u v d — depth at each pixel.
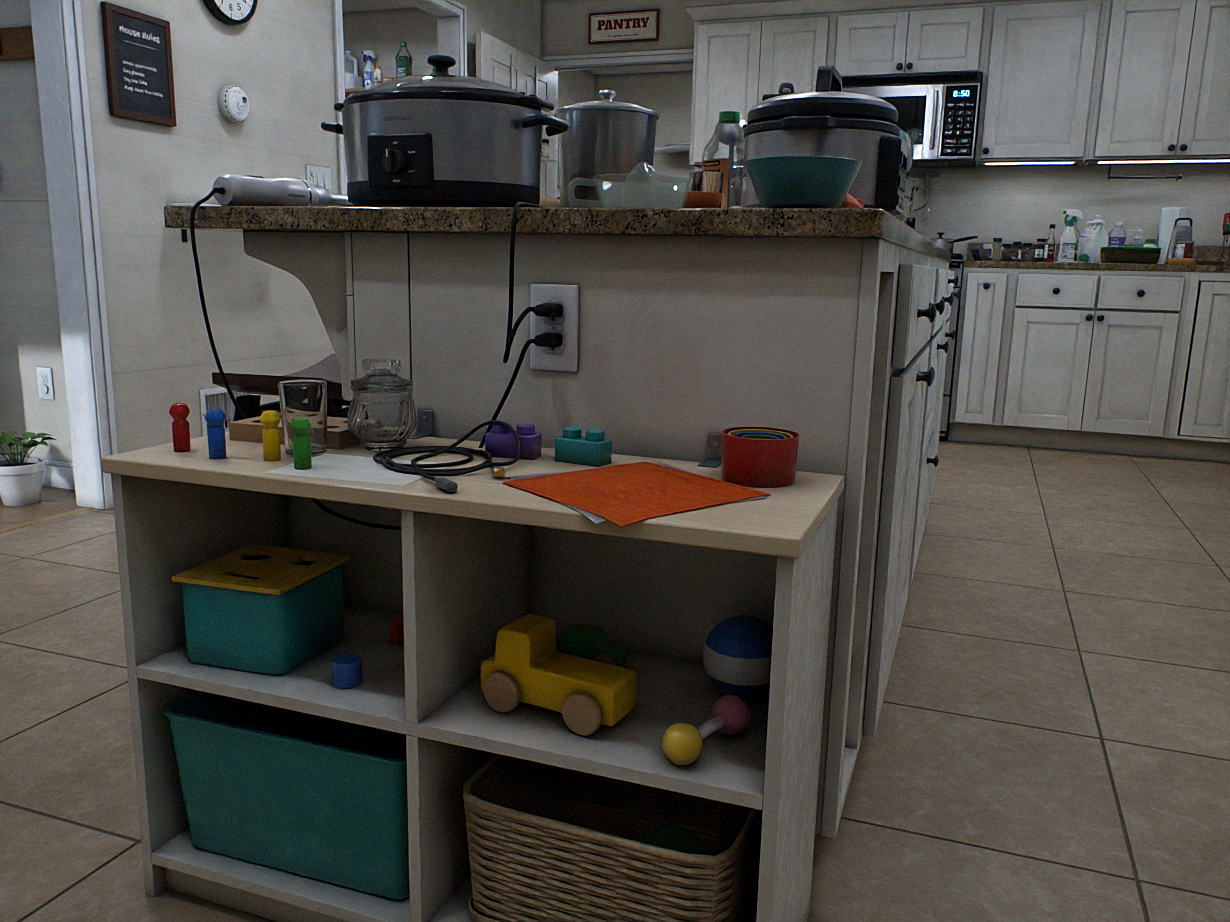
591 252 1.253
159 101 3.277
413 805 1.113
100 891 1.301
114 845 1.403
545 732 1.077
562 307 1.271
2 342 3.506
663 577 1.276
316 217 1.348
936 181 5.333
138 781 1.262
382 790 1.154
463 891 1.215
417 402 1.384
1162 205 4.986
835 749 1.258
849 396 1.173
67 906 1.270
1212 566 2.910
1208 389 4.506
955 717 1.874
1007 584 2.691
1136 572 2.831
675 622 1.281
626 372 1.266
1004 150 4.894
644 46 5.749
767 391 1.206
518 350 1.314
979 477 4.109
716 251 1.197
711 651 1.151
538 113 1.467
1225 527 3.376
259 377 1.784
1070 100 4.760
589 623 1.326
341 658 1.185
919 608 2.480
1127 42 4.635
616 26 5.767
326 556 1.311
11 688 1.899
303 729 1.497
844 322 1.159
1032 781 1.644
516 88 5.500
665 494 1.041
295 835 1.220
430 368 1.366
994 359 4.779
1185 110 4.600
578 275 1.265
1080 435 4.794
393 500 1.037
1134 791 1.621
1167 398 4.550
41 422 3.511
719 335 1.215
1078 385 4.670
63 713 1.801
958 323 4.825
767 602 1.232
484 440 1.286
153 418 3.396
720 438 1.233
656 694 1.180
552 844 1.081
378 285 1.371
